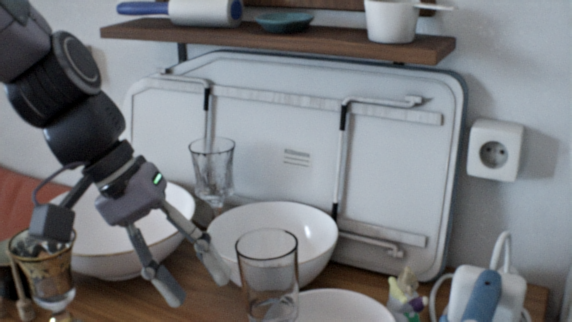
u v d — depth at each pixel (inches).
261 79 34.02
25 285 29.51
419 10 28.80
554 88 27.55
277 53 33.79
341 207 32.82
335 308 27.82
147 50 39.11
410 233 31.01
